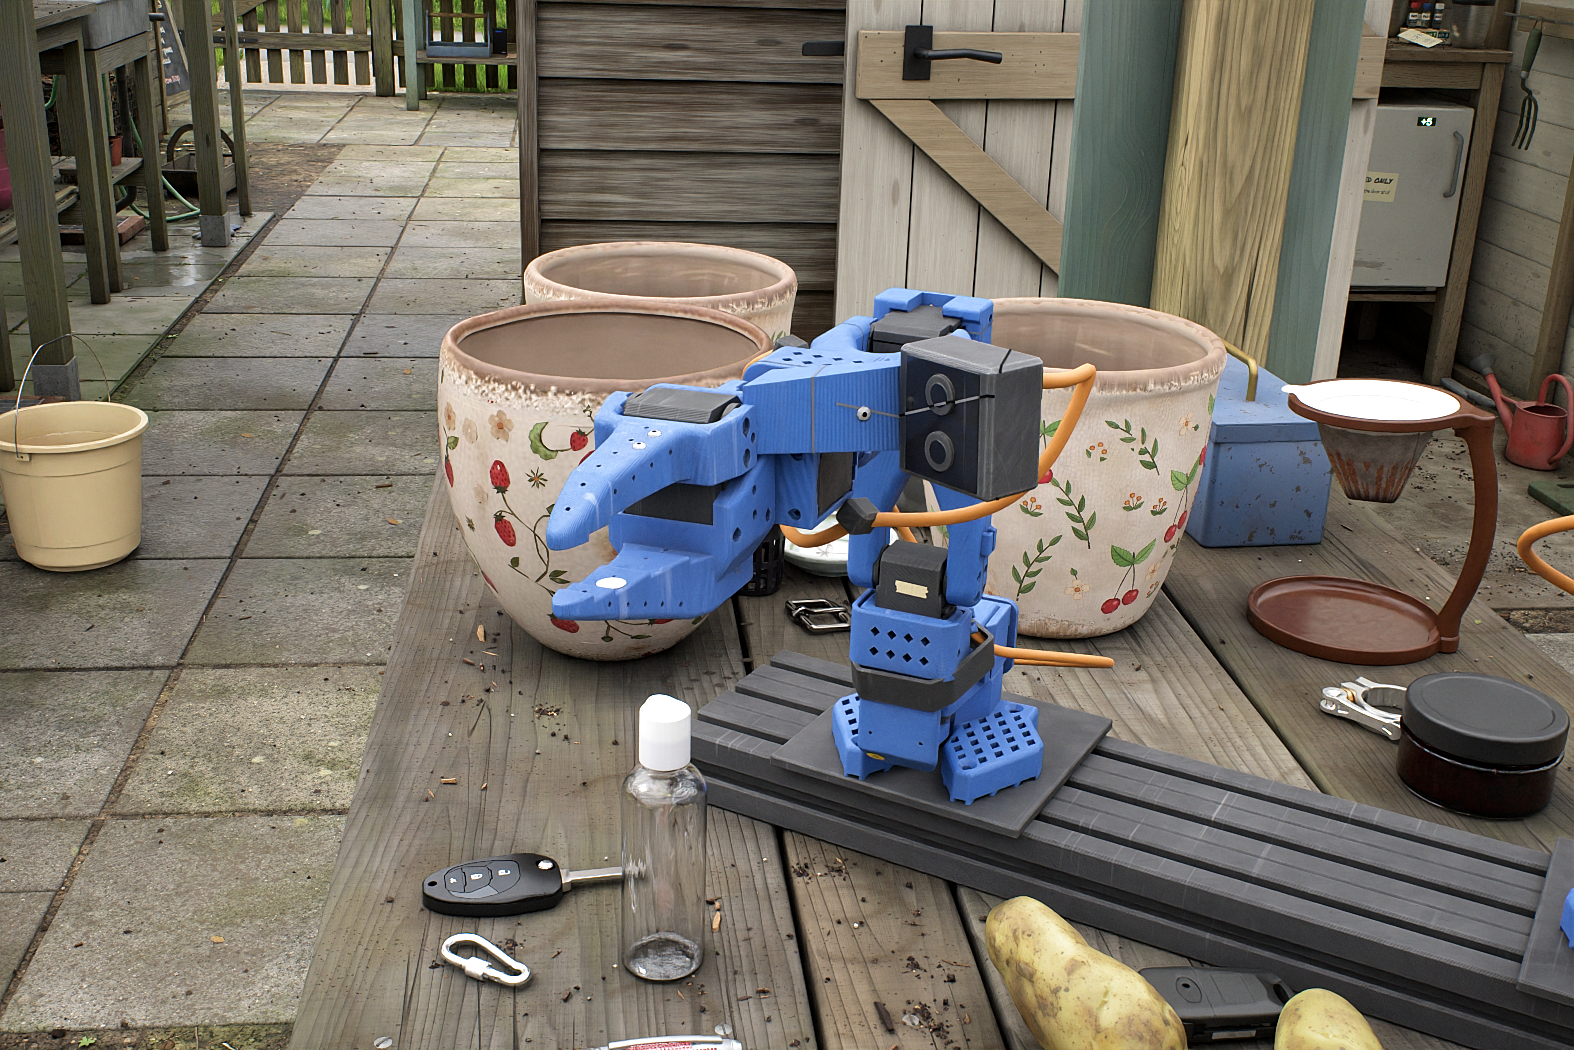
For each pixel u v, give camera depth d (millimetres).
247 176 6392
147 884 2262
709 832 897
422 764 954
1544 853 828
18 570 3224
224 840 2370
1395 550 1317
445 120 8996
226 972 2089
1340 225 2956
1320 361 3041
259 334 4863
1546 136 4385
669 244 1349
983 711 889
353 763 2579
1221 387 1360
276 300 5240
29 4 3872
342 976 771
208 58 5693
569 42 2756
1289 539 1316
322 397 4319
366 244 6042
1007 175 2731
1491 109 4508
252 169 7415
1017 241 2798
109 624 3012
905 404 542
